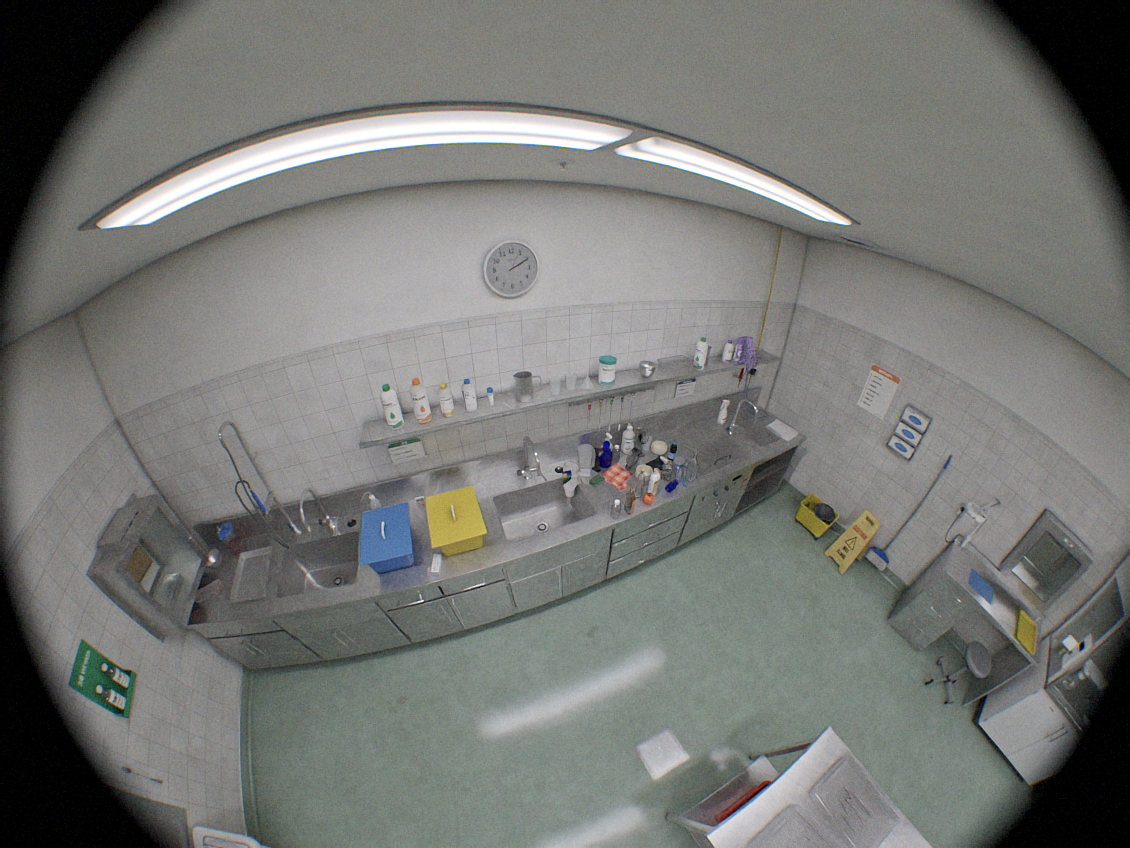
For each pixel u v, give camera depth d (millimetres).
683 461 2379
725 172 814
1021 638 650
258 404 1295
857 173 498
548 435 2299
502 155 868
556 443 2331
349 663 1693
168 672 620
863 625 1884
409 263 1373
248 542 1506
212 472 1268
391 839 751
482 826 953
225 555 1368
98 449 584
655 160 808
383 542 1545
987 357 1220
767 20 143
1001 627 817
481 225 1429
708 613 2228
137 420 854
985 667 830
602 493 2167
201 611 995
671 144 649
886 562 2175
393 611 1569
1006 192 172
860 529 2283
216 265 874
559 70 328
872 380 2232
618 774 1280
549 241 1618
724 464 2406
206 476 1251
